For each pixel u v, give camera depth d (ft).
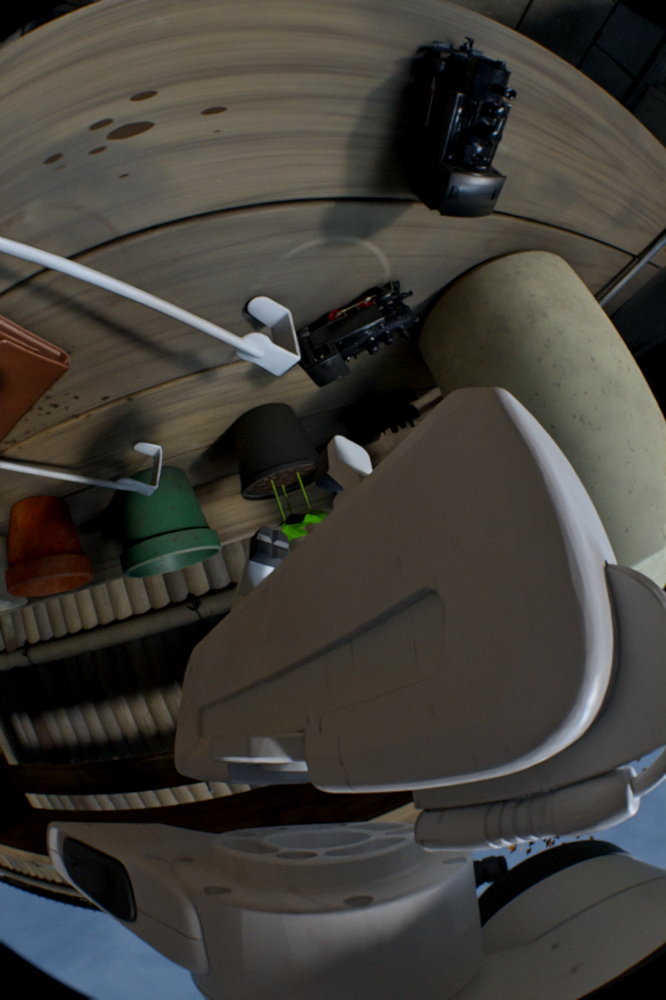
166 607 2.006
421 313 0.912
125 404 0.793
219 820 1.002
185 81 0.180
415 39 0.170
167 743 1.754
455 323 0.821
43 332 0.455
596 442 0.629
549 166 0.429
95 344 0.563
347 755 0.186
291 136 0.327
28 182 0.193
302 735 0.230
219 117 0.258
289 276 0.631
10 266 0.292
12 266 0.295
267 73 0.209
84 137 0.188
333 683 0.241
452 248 0.673
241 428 1.104
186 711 0.464
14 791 0.815
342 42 0.175
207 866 0.171
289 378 1.017
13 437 0.646
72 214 0.291
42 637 1.749
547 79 0.207
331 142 0.355
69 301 0.434
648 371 3.598
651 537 0.564
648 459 0.582
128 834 0.202
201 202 0.391
